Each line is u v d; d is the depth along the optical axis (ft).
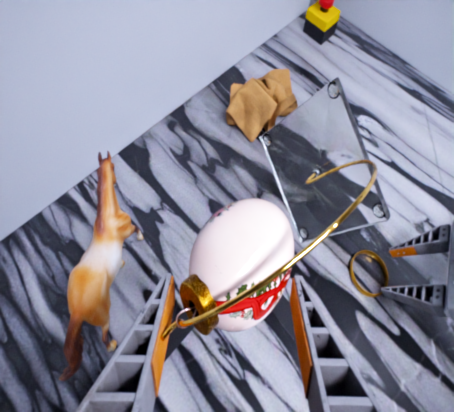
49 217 1.799
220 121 2.219
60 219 1.797
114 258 1.328
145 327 0.405
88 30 1.482
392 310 1.660
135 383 0.381
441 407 1.465
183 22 1.892
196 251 0.442
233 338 1.551
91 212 1.829
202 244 0.437
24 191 1.667
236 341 1.545
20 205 1.693
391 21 2.598
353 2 2.771
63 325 1.534
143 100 1.973
